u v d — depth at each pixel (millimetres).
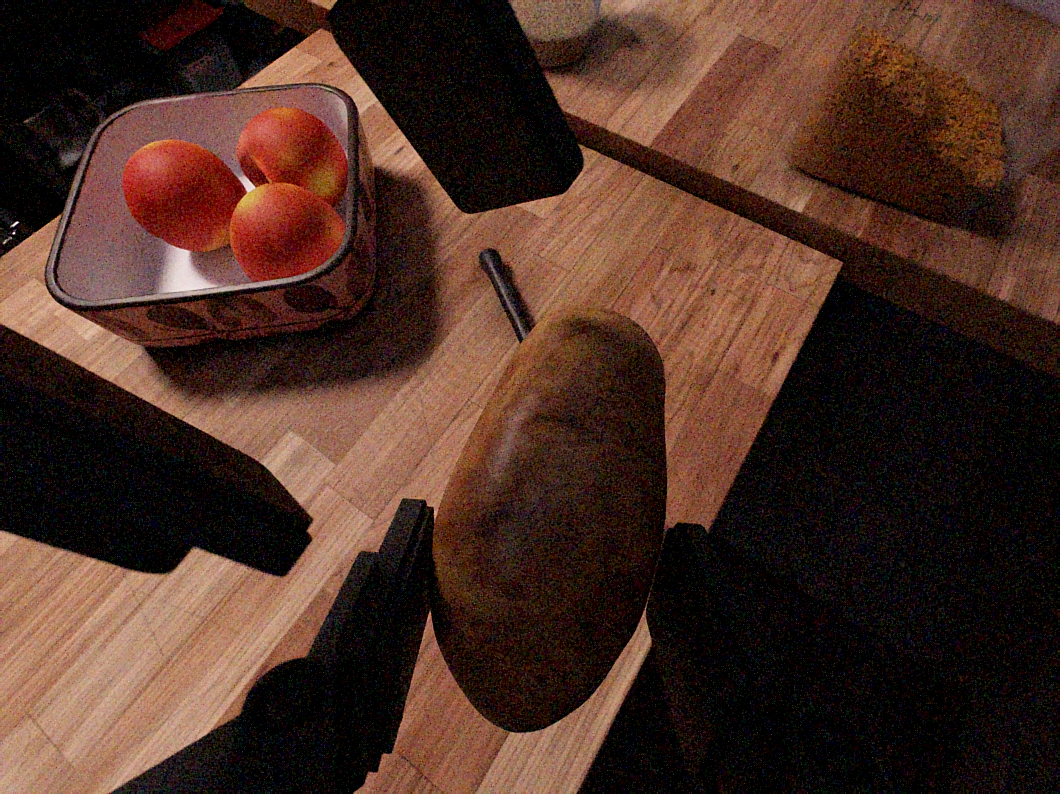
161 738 238
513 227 372
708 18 449
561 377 95
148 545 51
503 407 97
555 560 81
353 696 68
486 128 73
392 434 303
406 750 235
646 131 386
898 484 1169
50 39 1547
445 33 62
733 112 394
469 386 316
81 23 1588
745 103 398
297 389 317
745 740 68
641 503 91
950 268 325
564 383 94
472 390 315
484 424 98
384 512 283
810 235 359
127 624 260
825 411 1249
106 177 328
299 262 285
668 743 960
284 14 512
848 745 64
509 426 92
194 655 253
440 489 288
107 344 334
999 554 1097
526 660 82
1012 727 962
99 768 234
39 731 240
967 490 1159
